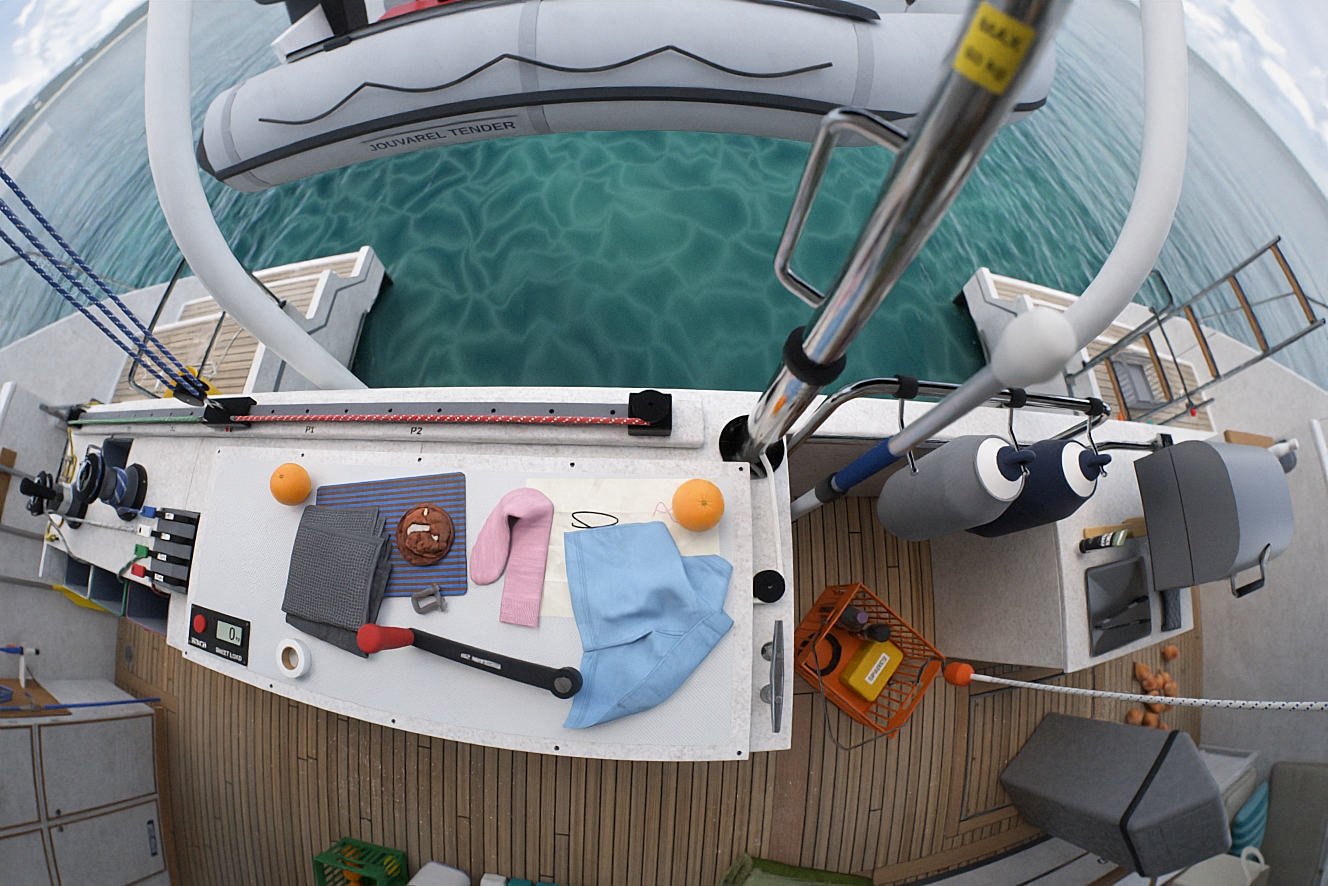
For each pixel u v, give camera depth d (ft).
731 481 2.231
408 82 2.826
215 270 2.025
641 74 2.854
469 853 3.737
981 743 3.852
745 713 1.869
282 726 4.172
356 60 2.680
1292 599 2.047
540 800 3.976
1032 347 0.698
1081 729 3.121
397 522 2.199
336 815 3.818
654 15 2.552
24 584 2.800
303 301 7.392
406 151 3.692
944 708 4.061
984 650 3.458
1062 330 0.649
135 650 4.378
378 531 2.149
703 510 1.951
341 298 7.887
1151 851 1.437
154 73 1.158
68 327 4.776
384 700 1.910
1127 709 3.628
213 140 2.883
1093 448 1.991
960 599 3.991
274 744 4.083
